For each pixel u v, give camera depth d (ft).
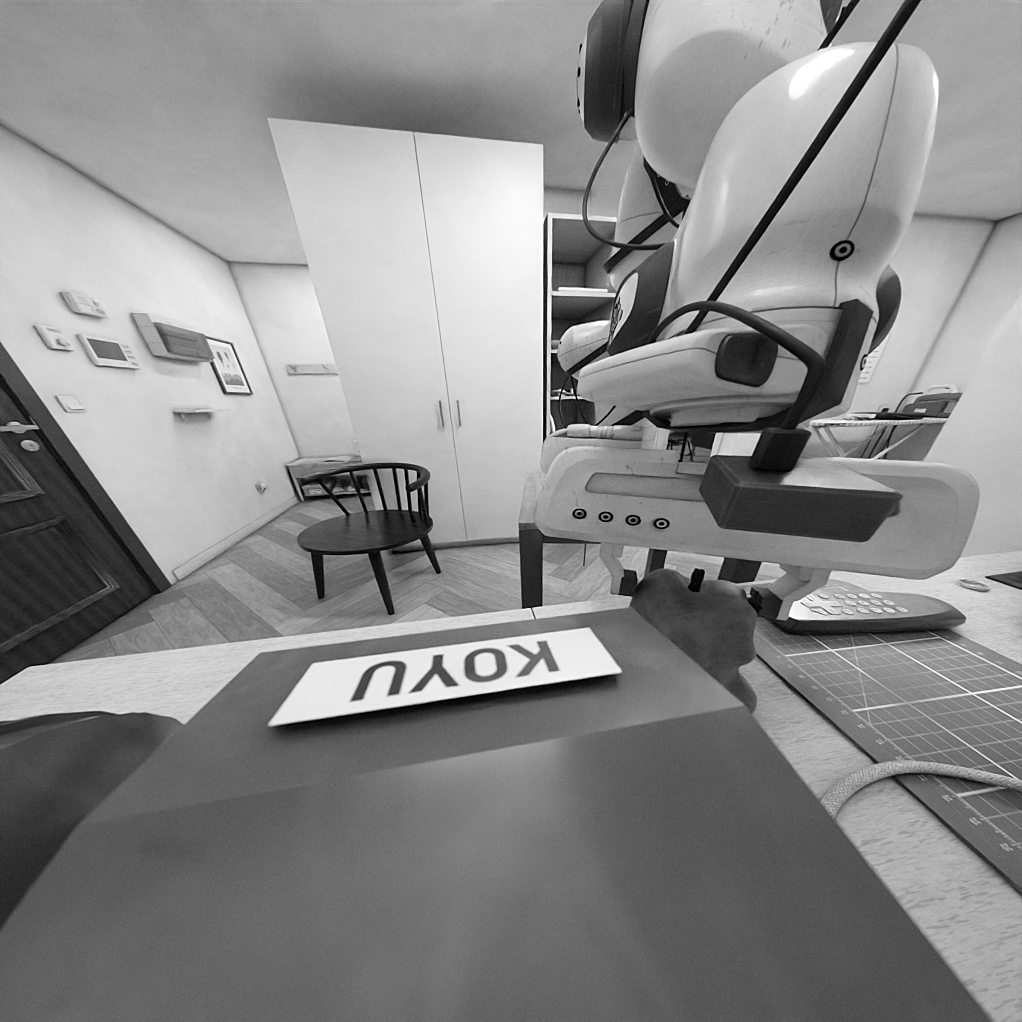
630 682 0.172
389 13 3.025
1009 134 4.613
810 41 0.657
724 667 0.601
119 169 4.947
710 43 0.669
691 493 0.592
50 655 3.980
